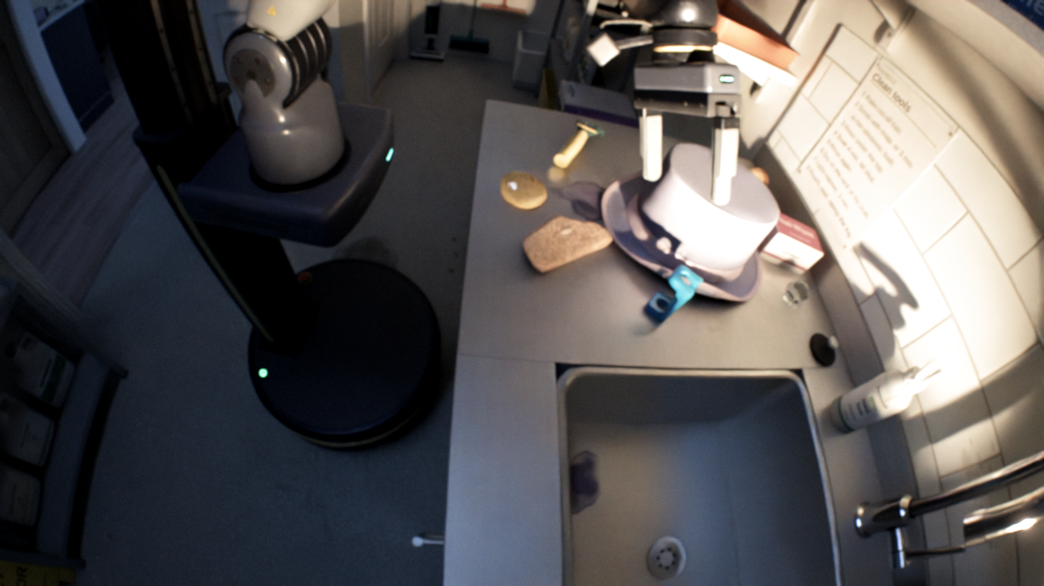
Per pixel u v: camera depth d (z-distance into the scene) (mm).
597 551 474
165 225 1356
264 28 306
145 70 314
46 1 1717
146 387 974
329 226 487
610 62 1862
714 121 301
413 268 1509
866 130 472
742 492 520
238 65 331
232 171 475
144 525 722
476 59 2679
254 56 324
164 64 334
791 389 469
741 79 831
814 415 430
